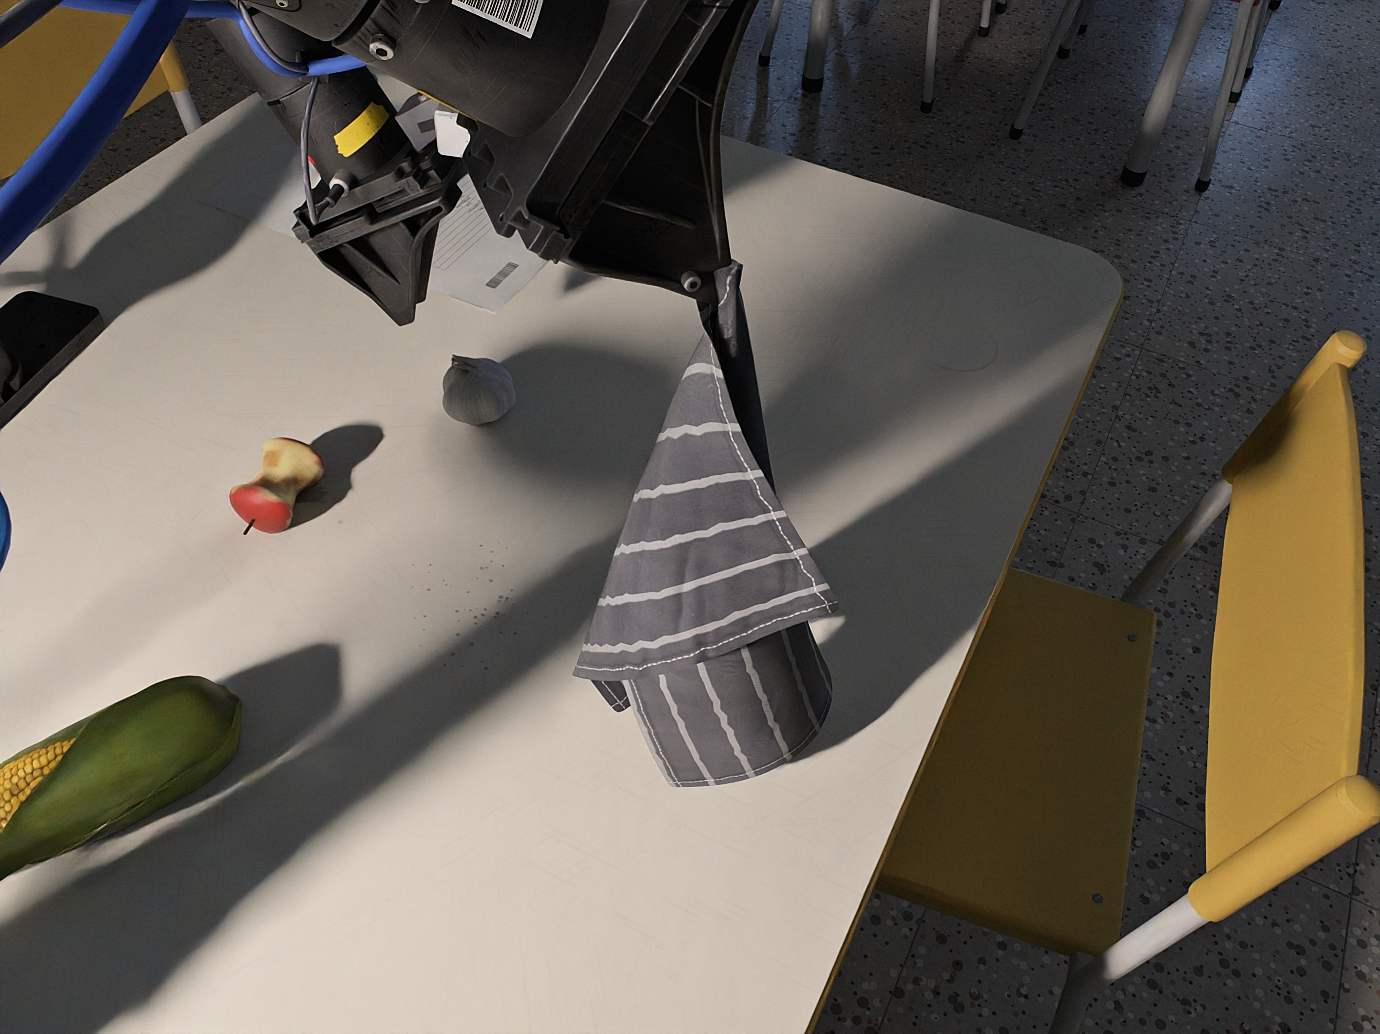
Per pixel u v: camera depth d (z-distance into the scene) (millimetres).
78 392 791
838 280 912
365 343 838
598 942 555
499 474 757
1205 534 1541
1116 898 832
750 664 525
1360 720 593
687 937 559
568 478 757
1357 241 2015
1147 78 2377
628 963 549
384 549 711
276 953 545
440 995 536
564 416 796
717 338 405
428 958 547
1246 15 1873
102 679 641
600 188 326
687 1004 538
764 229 953
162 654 653
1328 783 585
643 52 291
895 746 634
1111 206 2056
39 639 657
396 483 748
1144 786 1285
